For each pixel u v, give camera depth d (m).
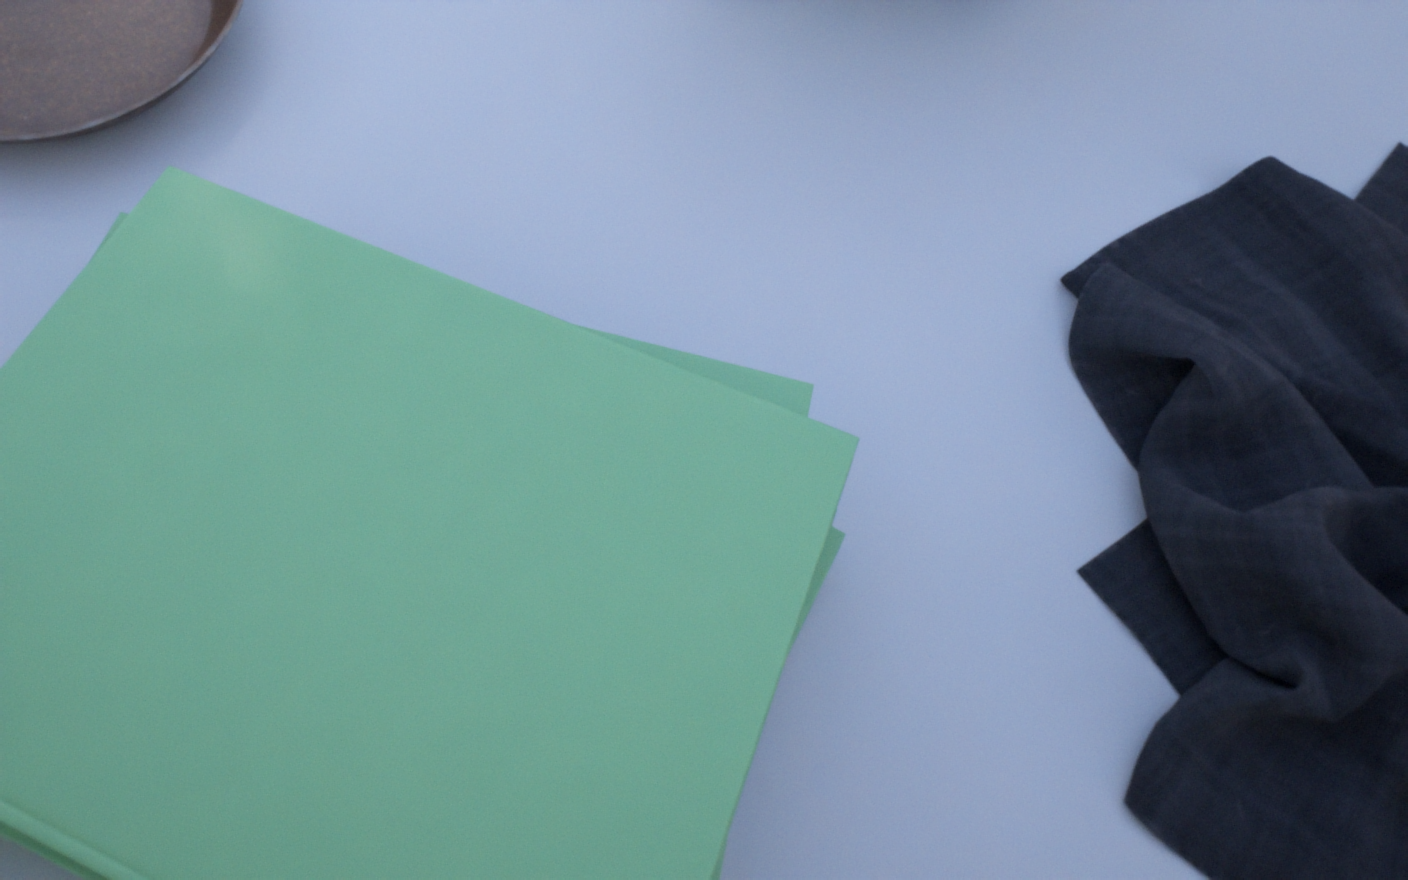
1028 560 0.399
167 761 0.308
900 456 0.419
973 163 0.493
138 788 0.305
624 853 0.299
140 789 0.305
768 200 0.480
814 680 0.376
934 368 0.439
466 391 0.369
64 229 0.464
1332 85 0.523
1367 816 0.347
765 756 0.363
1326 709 0.353
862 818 0.354
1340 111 0.514
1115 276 0.451
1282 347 0.437
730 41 0.529
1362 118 0.512
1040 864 0.349
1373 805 0.348
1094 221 0.478
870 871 0.347
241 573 0.336
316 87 0.508
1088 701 0.375
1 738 0.311
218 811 0.302
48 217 0.467
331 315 0.383
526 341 0.379
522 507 0.348
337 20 0.530
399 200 0.476
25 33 0.516
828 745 0.365
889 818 0.355
